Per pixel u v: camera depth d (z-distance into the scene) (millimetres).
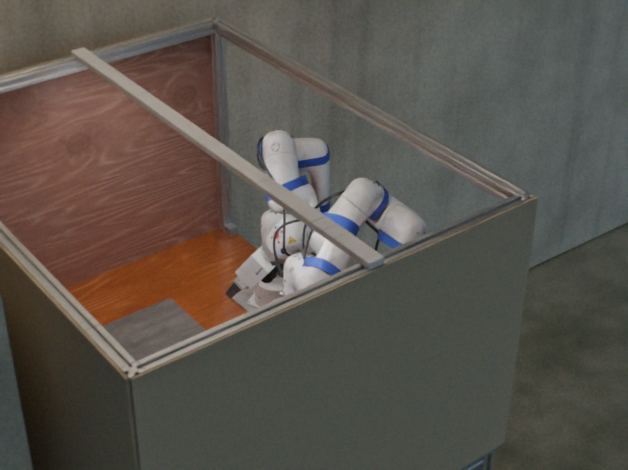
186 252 3206
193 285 3070
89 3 2911
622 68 4471
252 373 1899
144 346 2844
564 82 4284
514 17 3939
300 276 2422
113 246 3094
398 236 2455
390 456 2286
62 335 1915
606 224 4937
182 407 1828
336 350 2015
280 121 3499
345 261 2424
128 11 2991
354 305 1989
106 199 3006
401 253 2026
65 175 2889
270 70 3380
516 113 4194
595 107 4482
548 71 4194
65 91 2776
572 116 4416
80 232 3001
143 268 3137
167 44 2866
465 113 4017
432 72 3815
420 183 4044
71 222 2968
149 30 3058
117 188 3012
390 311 2063
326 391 2052
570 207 4703
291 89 3466
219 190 3230
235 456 1972
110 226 3055
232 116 3373
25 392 2239
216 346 1813
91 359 1831
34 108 2743
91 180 2947
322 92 2632
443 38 3771
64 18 2887
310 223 2088
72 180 2909
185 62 2964
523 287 2311
